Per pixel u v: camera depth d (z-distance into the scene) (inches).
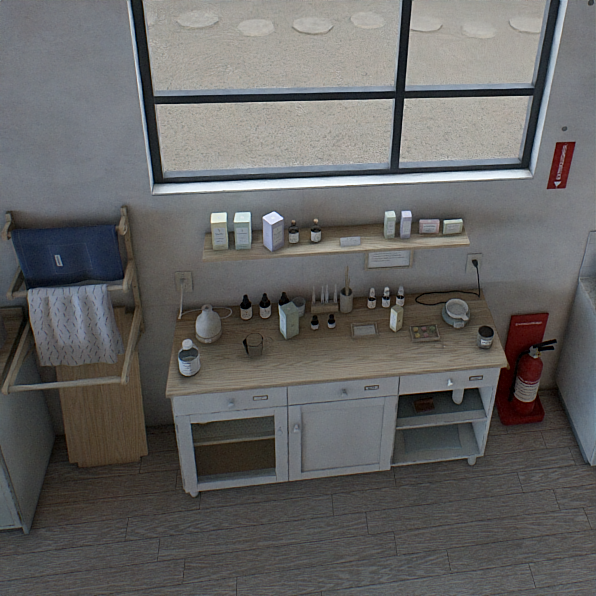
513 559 128.25
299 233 125.17
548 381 159.10
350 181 124.69
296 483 137.64
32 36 101.98
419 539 130.16
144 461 139.41
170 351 136.40
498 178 128.42
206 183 121.53
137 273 125.92
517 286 142.70
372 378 122.19
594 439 139.01
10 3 99.19
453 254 135.68
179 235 123.31
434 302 137.04
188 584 121.27
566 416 154.38
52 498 132.12
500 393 156.68
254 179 123.46
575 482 141.57
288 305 126.21
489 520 133.98
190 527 129.31
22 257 115.63
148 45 108.87
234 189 120.63
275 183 122.79
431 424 133.11
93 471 137.02
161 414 144.55
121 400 134.11
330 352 125.29
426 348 127.44
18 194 114.29
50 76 105.37
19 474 122.61
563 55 117.71
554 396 158.57
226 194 120.66
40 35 102.09
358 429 129.64
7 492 118.90
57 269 117.89
